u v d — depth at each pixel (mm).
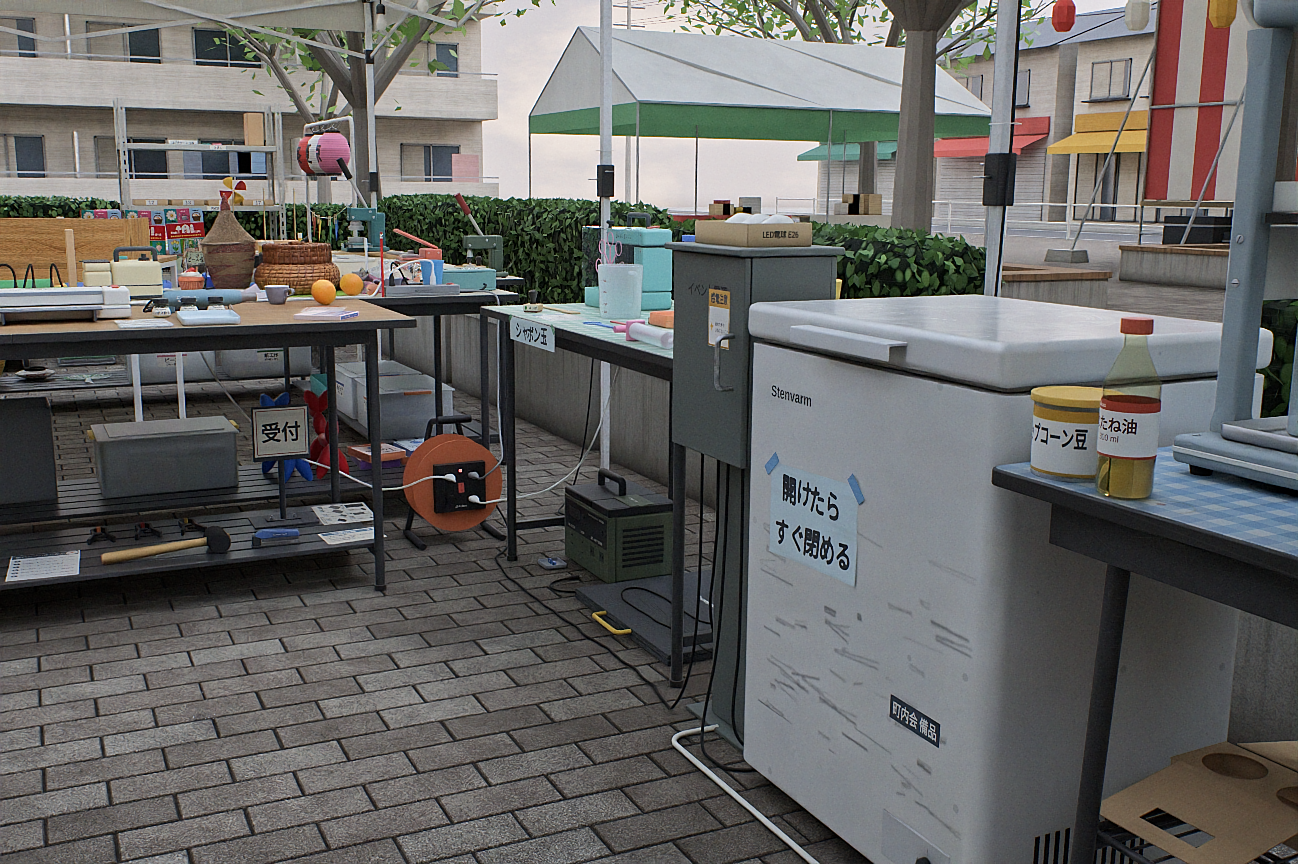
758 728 2148
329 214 8295
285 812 2095
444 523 3665
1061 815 1711
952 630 1663
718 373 2148
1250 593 1219
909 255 3319
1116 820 1482
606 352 2821
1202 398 1690
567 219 5195
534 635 2934
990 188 2419
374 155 6571
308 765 2267
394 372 5026
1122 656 1709
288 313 3228
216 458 3805
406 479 3698
